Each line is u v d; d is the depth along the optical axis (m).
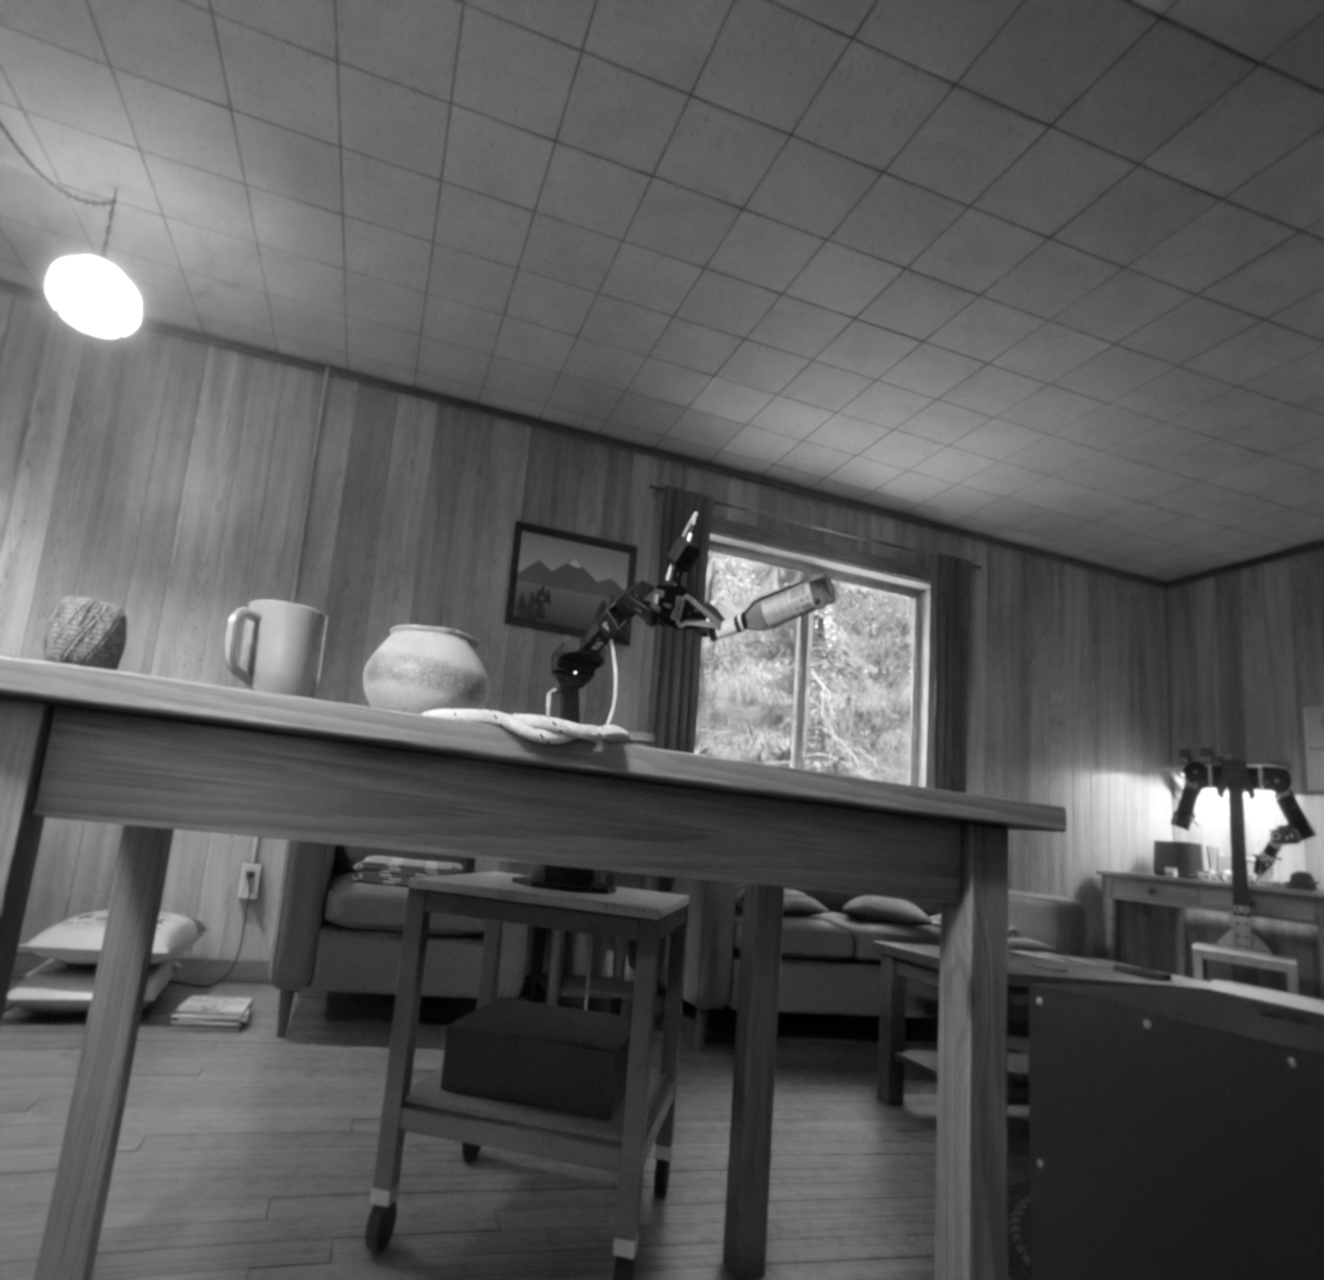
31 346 3.412
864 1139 2.282
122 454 3.465
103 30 2.221
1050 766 4.807
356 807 0.837
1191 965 4.836
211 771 0.800
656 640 4.034
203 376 3.609
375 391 3.836
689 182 2.491
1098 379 3.239
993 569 4.858
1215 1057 0.674
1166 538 4.623
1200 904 4.209
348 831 0.832
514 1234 1.548
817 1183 1.942
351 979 2.684
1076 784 4.850
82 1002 2.588
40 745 0.749
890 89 2.119
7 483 3.322
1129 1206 0.716
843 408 3.657
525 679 3.888
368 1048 2.628
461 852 0.864
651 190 2.539
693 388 3.633
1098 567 5.099
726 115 2.246
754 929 1.572
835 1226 1.729
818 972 3.211
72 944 2.611
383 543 3.759
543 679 3.915
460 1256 1.452
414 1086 1.541
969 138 2.236
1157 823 5.009
